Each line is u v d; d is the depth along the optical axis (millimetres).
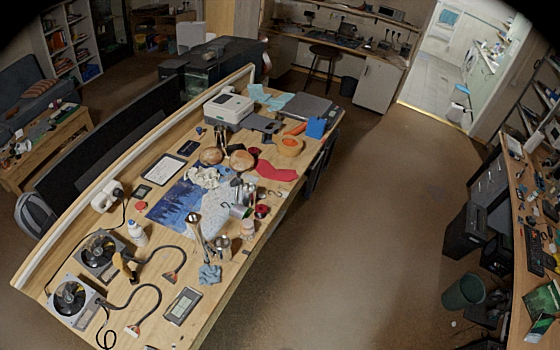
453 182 2581
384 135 2819
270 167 1236
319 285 1896
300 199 2245
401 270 2009
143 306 881
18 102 2185
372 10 2316
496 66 3169
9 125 1979
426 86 3755
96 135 1018
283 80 3230
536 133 1728
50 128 1872
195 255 958
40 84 2178
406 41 2469
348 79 3070
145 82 3054
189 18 2975
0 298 1531
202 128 1346
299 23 2745
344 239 2097
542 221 1463
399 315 1830
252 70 1504
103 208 965
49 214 1811
